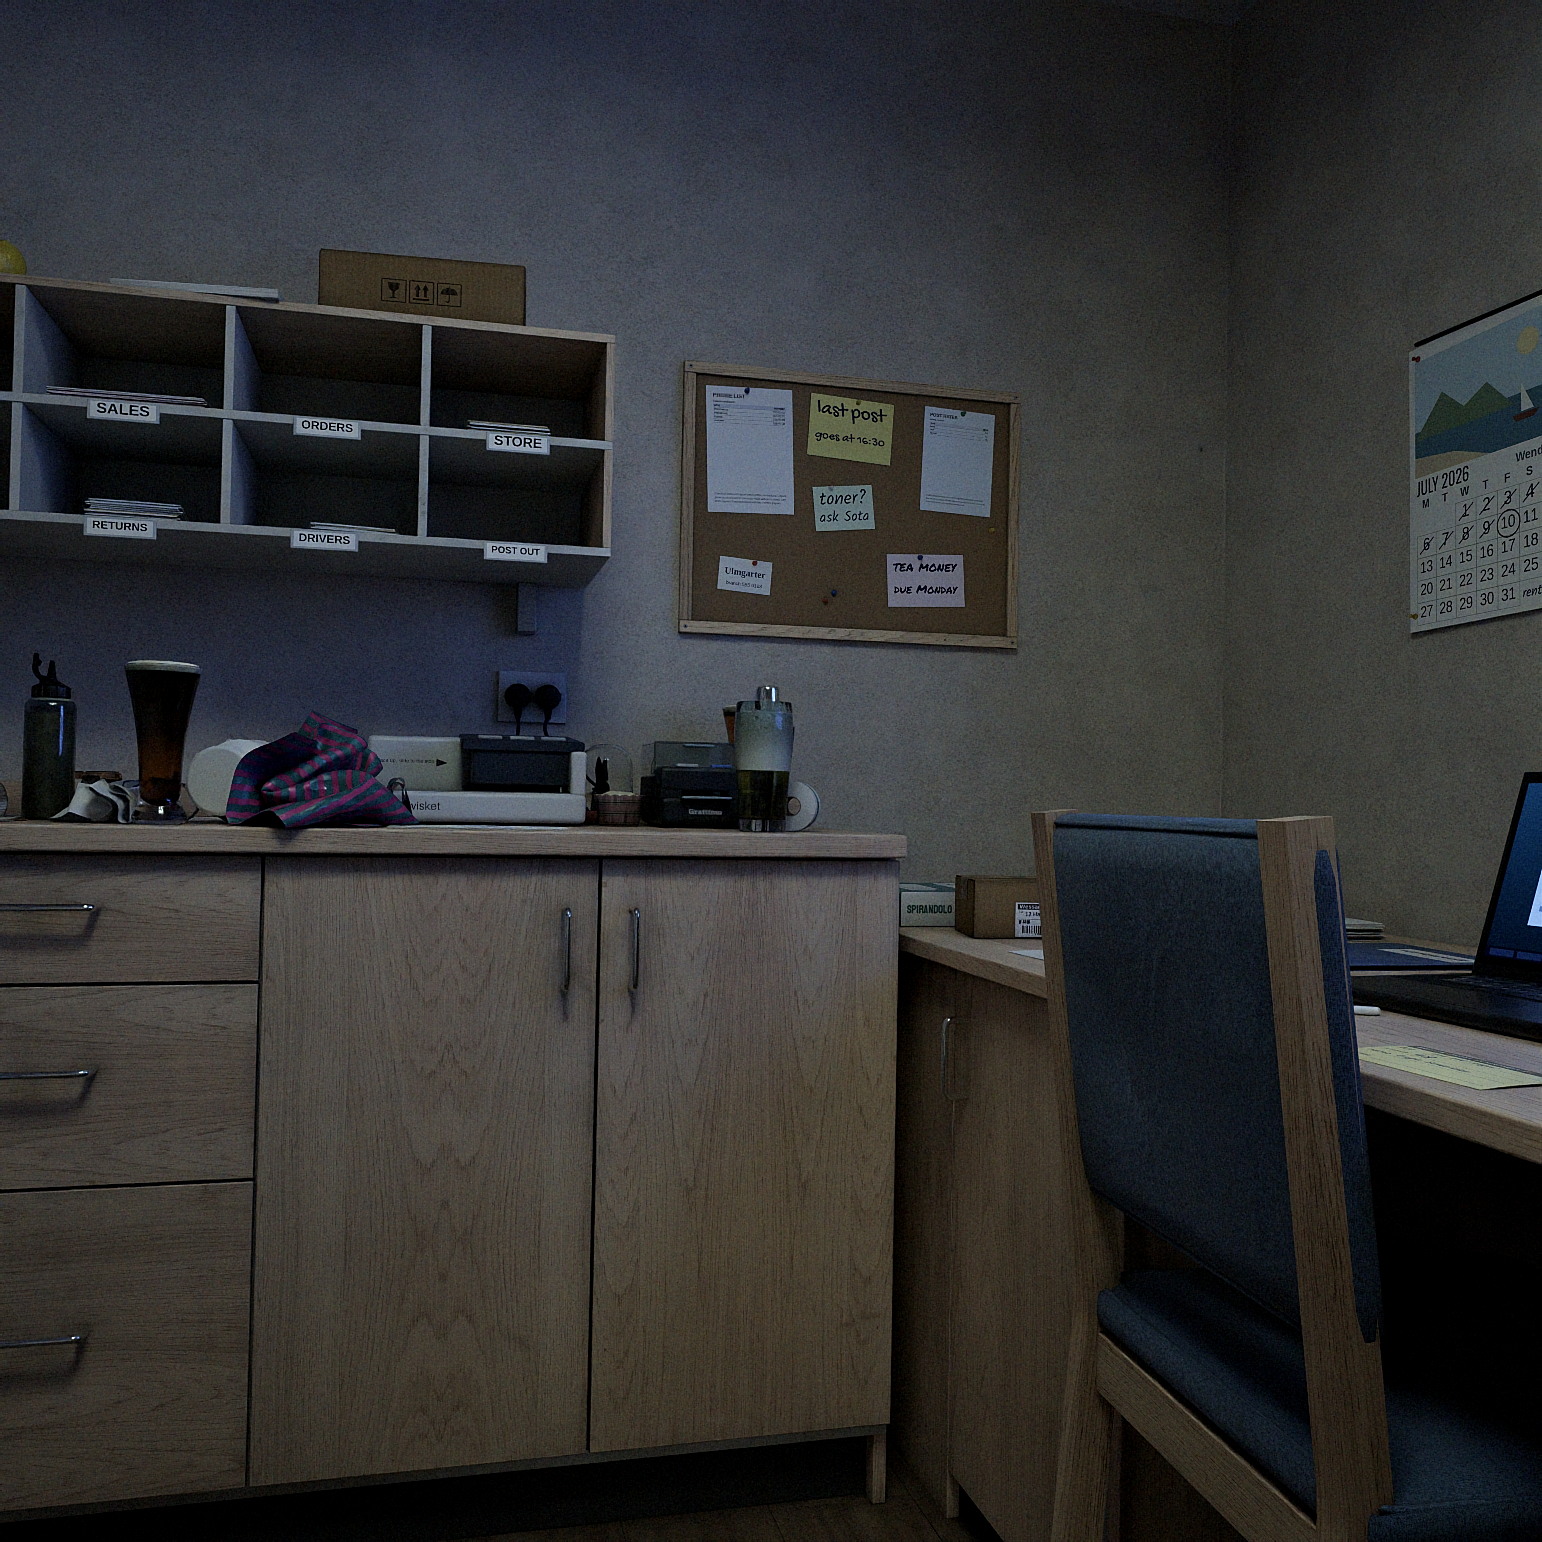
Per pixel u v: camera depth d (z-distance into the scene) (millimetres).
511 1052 1644
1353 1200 870
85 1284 1525
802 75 2287
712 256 2245
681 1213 1692
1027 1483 1510
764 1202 1718
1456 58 1933
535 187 2175
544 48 2182
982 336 2361
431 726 2124
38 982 1518
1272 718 2319
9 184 1988
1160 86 2453
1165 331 2448
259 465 2013
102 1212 1530
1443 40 1959
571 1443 1655
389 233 2119
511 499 2138
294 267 2084
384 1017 1608
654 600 2213
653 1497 1727
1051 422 2391
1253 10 2422
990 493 2350
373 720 2103
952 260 2349
